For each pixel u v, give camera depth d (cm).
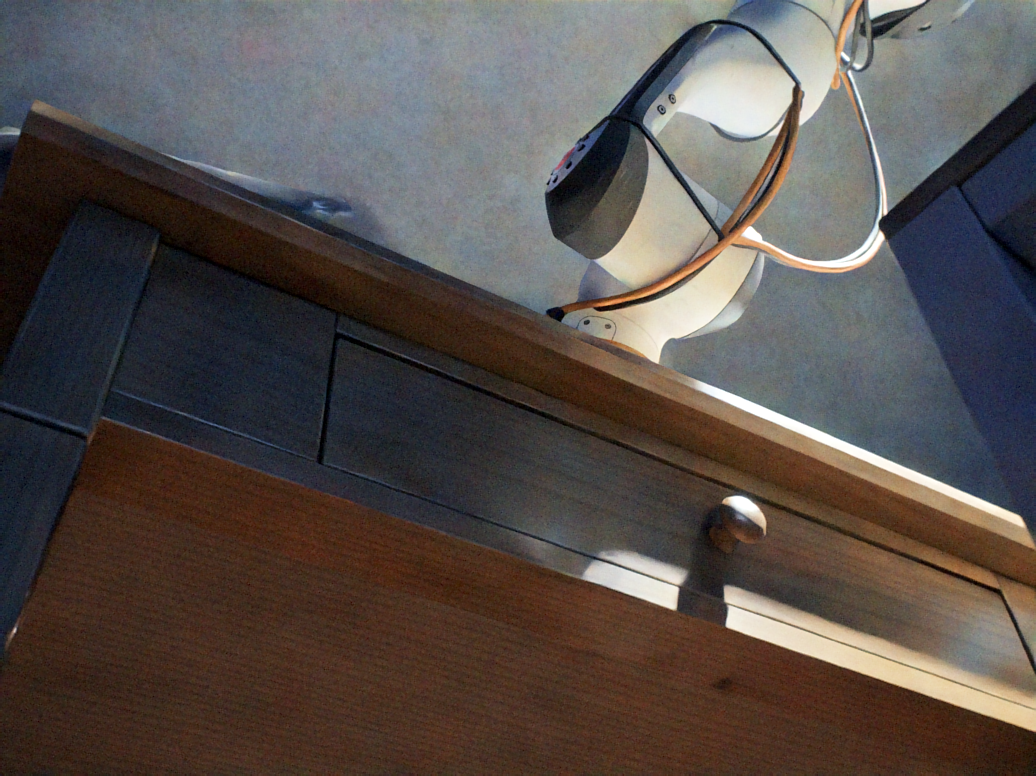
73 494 53.5
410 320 64.8
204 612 59.5
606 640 62.3
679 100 92.6
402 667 63.3
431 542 56.6
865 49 262.1
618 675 64.7
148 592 58.3
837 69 103.9
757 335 315.8
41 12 248.4
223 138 269.9
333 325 62.9
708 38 96.1
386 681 64.1
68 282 53.8
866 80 267.2
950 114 273.9
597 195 84.4
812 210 289.9
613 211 84.8
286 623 60.4
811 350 320.1
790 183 284.5
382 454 57.9
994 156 47.2
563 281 301.1
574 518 62.1
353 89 263.2
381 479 56.7
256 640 61.2
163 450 51.7
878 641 68.6
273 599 59.0
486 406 65.0
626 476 67.2
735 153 278.3
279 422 55.7
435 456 59.9
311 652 62.1
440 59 259.3
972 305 43.8
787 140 91.2
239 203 60.1
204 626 60.2
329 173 277.2
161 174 58.6
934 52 263.3
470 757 69.6
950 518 77.7
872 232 102.9
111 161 57.7
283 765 69.3
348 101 265.1
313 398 58.1
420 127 270.2
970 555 80.4
